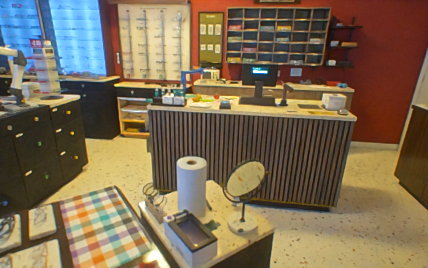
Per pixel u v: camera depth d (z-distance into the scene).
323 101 2.328
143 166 3.166
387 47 3.400
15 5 3.879
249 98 2.341
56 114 2.464
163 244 0.996
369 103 3.661
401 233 2.128
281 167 2.242
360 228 2.170
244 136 2.196
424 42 3.327
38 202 2.410
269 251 1.087
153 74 3.947
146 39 3.764
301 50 3.545
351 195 2.646
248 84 2.348
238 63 3.734
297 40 3.510
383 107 3.652
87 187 2.686
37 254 0.855
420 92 3.414
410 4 3.215
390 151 3.786
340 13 3.346
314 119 2.076
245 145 2.222
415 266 1.817
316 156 2.164
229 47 3.665
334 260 1.841
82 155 2.905
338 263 1.817
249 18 3.504
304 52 3.440
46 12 3.754
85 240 0.946
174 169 2.399
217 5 3.520
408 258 1.881
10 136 2.002
